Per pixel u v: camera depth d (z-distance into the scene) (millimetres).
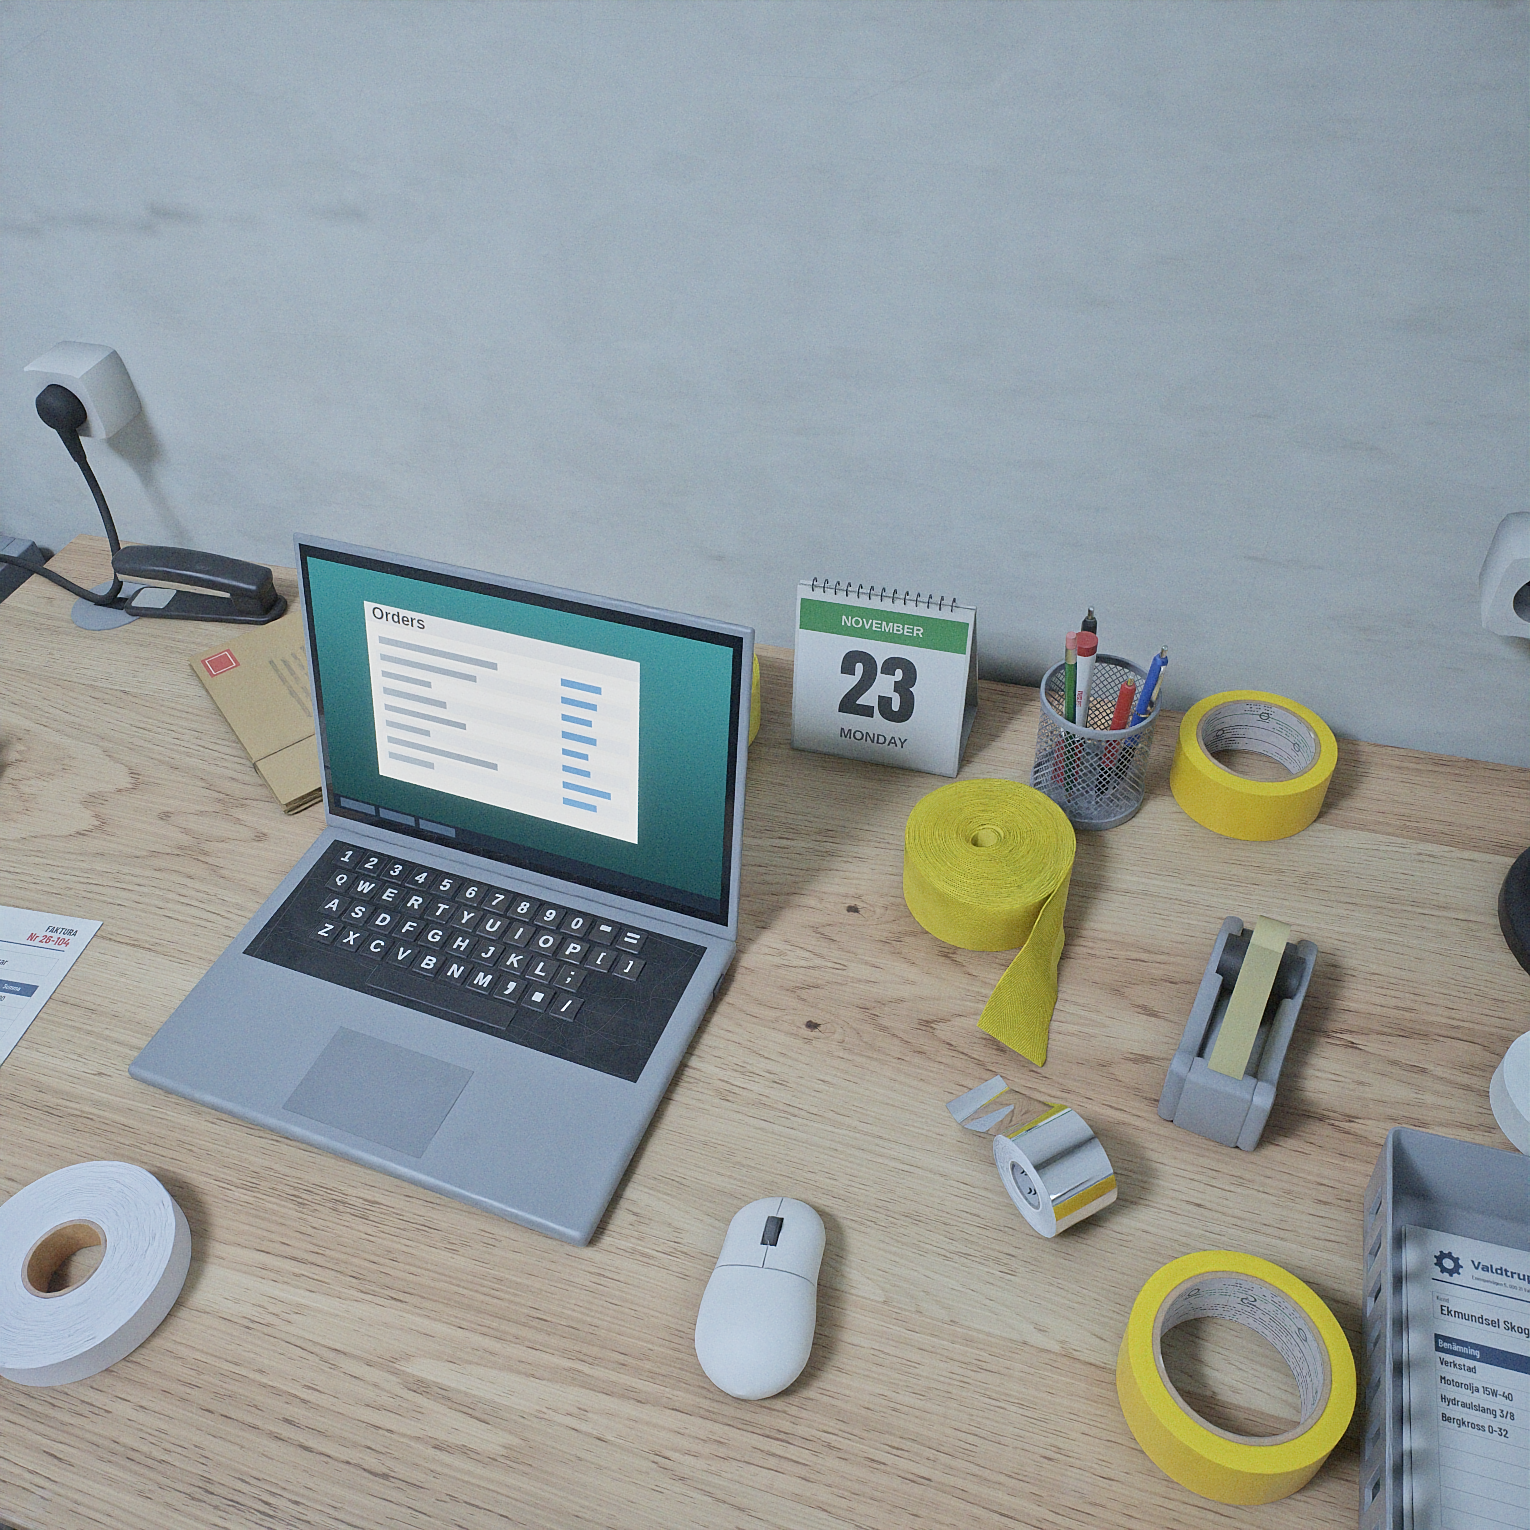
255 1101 828
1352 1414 678
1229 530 938
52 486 1300
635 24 823
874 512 1021
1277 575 951
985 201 832
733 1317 696
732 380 979
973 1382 700
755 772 1024
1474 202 748
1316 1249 739
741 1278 709
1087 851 949
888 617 962
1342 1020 840
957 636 952
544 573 1175
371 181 956
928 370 924
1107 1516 652
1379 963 868
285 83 924
